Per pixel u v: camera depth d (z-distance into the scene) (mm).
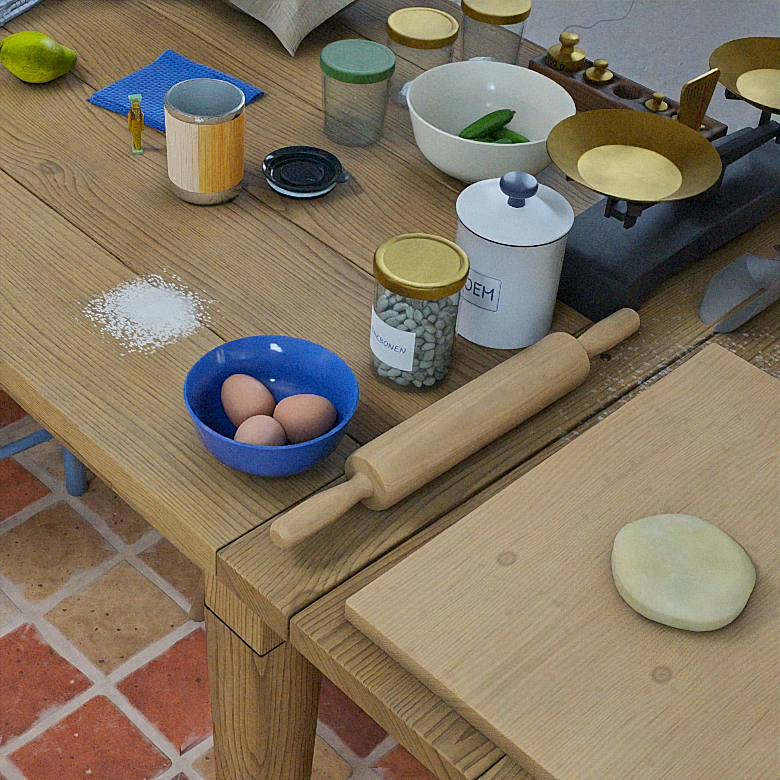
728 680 1063
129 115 1578
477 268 1329
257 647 1319
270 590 1125
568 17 2360
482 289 1339
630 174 1389
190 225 1505
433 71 1626
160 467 1222
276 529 1126
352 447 1258
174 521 1187
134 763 1878
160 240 1480
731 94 1540
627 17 2270
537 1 2396
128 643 2030
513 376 1262
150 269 1440
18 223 1486
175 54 1762
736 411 1301
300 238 1500
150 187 1555
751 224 1528
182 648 2029
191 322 1379
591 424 1304
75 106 1677
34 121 1645
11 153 1589
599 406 1325
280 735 1440
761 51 1587
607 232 1450
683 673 1065
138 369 1320
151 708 1947
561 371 1288
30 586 2098
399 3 1947
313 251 1484
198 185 1513
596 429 1269
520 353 1295
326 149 1641
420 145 1573
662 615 1084
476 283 1339
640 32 2265
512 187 1304
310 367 1265
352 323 1395
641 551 1114
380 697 1053
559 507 1190
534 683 1048
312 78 1769
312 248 1488
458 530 1162
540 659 1065
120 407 1278
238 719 1431
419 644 1068
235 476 1220
